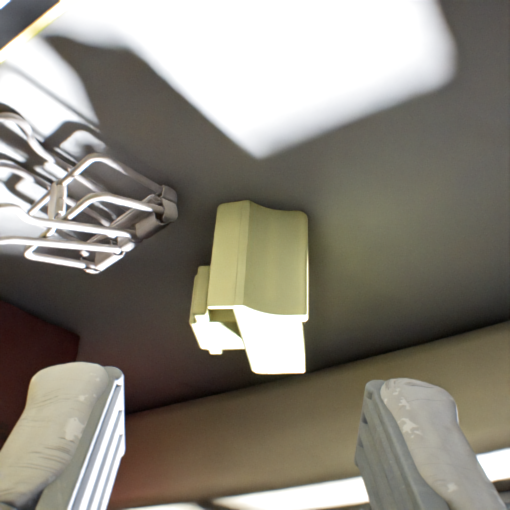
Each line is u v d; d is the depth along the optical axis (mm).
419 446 85
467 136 130
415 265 165
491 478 170
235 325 151
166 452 207
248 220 144
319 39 114
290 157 137
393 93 122
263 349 145
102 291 180
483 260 162
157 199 142
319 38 113
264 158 138
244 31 113
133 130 132
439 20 109
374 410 97
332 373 190
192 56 117
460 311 181
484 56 114
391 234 156
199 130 132
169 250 164
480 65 116
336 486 176
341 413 181
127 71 120
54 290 180
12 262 171
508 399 157
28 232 160
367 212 150
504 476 168
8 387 173
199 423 206
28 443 79
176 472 200
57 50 117
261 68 119
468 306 179
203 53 117
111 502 209
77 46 116
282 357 148
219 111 128
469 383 165
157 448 210
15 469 74
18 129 133
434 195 144
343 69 119
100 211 153
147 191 147
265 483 183
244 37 114
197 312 148
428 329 189
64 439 80
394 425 90
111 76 121
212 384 222
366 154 135
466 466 82
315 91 123
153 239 161
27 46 116
